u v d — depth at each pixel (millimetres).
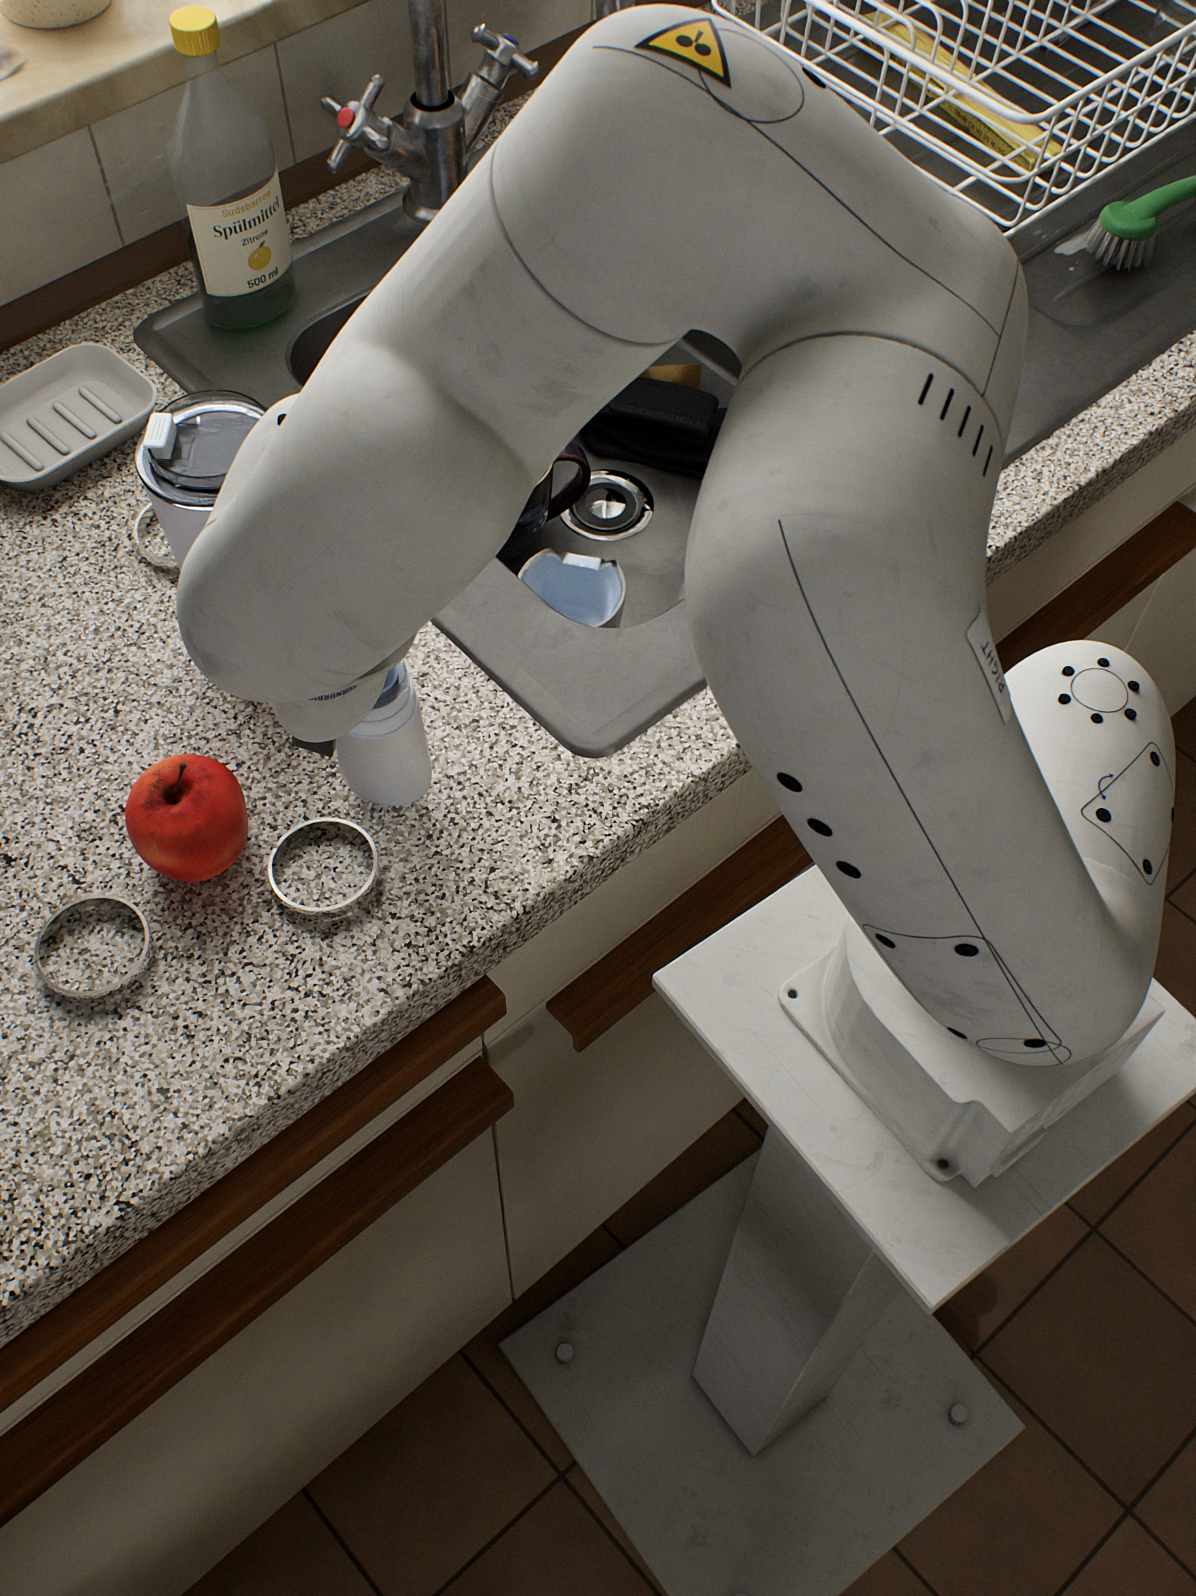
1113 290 1118
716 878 1053
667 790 866
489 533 488
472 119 1098
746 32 411
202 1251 785
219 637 542
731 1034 785
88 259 1069
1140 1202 1670
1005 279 433
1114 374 1057
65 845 838
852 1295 1013
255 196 989
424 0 1005
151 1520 1146
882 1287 1101
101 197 1044
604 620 1069
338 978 797
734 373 1296
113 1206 729
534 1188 1279
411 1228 1117
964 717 395
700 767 875
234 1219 787
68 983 793
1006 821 422
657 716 891
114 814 850
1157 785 545
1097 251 1117
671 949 1022
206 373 1043
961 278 419
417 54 1039
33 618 925
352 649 526
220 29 1017
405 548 475
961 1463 1509
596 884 868
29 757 870
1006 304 430
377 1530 1478
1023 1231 732
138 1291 762
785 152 398
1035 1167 749
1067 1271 1627
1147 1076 776
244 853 838
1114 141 1214
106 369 1030
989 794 414
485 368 460
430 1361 1424
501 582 945
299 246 1116
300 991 793
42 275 1052
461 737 883
